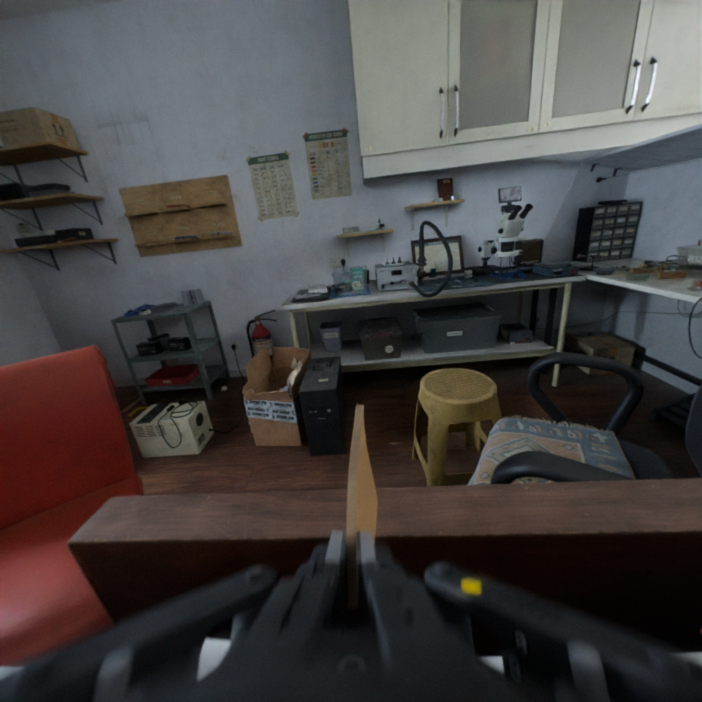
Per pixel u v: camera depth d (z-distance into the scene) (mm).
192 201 2290
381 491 434
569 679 59
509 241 1910
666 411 1615
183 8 1921
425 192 2232
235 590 83
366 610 91
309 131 2125
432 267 2327
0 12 1904
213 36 1964
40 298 2603
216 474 1635
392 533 373
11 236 2434
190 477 1634
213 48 1985
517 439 985
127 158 2218
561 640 61
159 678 64
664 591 374
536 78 1720
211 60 2007
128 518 437
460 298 2489
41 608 624
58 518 870
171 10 1926
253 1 1899
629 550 355
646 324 2089
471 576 88
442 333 2213
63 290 2572
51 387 889
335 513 408
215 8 1916
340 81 2023
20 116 1907
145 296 2567
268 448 1790
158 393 2638
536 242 2108
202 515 428
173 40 1977
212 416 2190
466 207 2258
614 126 1810
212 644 203
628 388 941
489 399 1170
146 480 1649
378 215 2295
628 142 1835
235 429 2008
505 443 976
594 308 2444
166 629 67
